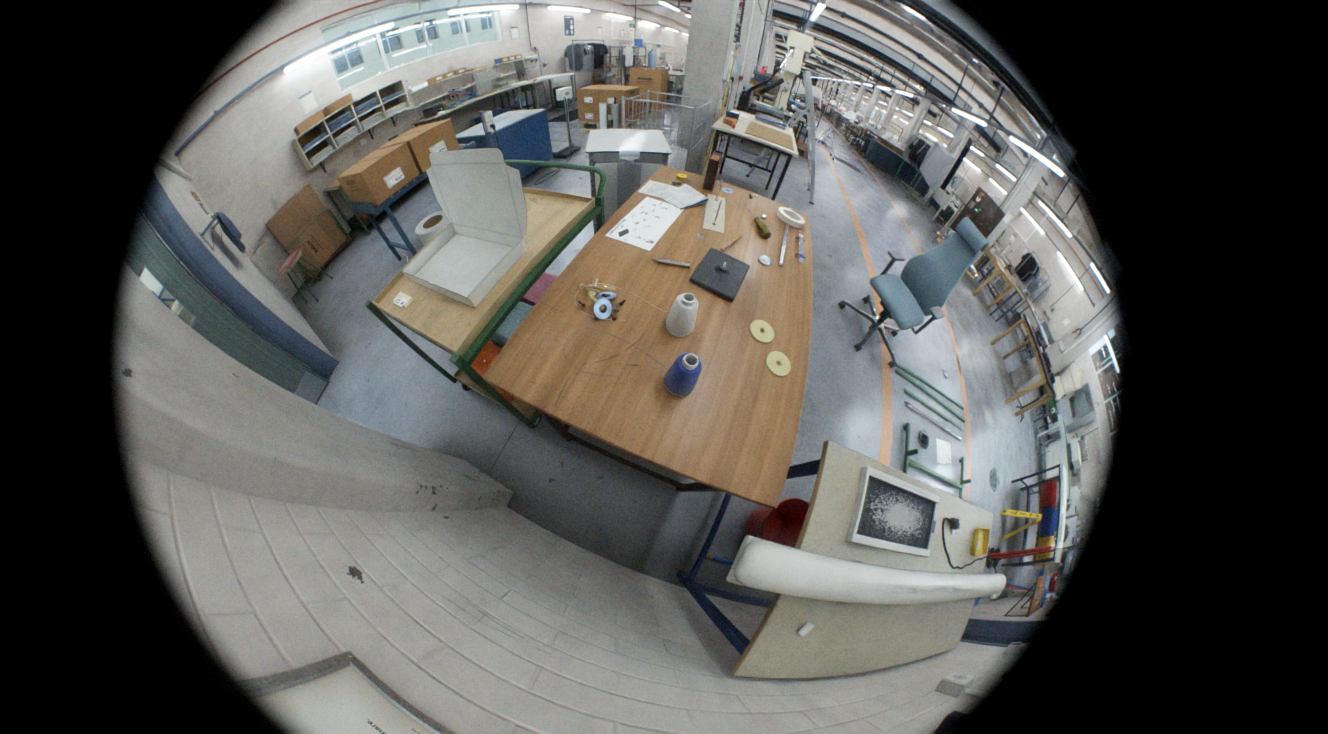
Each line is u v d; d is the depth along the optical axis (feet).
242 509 0.345
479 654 0.710
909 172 12.518
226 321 1.745
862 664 0.740
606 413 1.838
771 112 7.219
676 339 2.095
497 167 1.924
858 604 1.084
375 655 0.355
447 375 4.225
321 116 3.424
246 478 0.443
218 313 1.509
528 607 1.393
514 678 0.643
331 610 0.395
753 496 1.568
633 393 1.901
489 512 3.175
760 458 1.681
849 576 1.016
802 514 3.300
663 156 3.773
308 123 3.135
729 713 0.590
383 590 0.746
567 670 0.845
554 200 3.224
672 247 2.576
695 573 3.064
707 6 2.686
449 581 1.211
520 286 2.568
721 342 2.086
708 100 5.506
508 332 4.108
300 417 1.130
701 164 7.620
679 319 1.930
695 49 4.116
